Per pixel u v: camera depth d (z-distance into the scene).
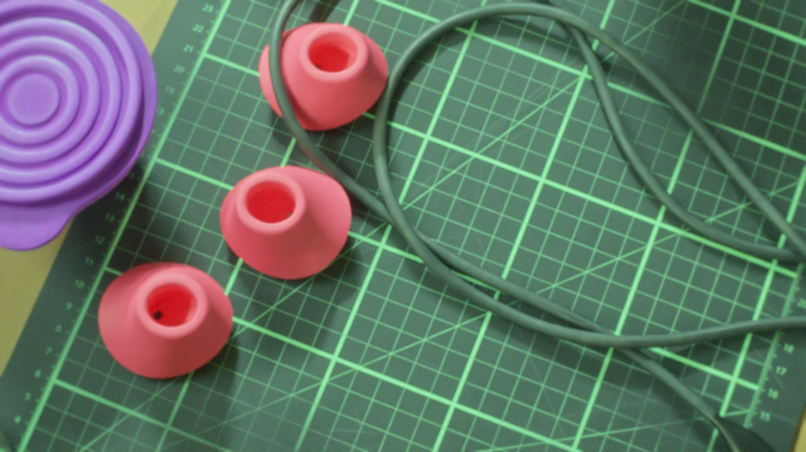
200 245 0.676
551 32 0.704
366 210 0.681
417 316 0.669
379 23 0.704
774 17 0.708
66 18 0.656
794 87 0.699
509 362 0.664
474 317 0.669
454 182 0.685
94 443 0.652
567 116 0.694
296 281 0.672
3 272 0.674
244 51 0.700
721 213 0.683
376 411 0.658
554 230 0.680
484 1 0.708
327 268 0.674
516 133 0.691
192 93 0.694
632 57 0.694
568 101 0.696
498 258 0.676
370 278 0.673
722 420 0.649
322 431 0.655
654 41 0.704
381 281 0.673
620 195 0.684
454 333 0.667
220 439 0.654
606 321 0.669
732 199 0.685
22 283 0.673
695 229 0.677
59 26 0.653
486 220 0.680
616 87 0.698
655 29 0.705
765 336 0.668
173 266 0.660
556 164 0.688
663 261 0.677
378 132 0.684
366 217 0.680
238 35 0.702
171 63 0.698
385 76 0.688
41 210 0.632
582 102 0.696
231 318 0.659
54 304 0.668
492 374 0.663
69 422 0.655
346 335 0.666
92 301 0.669
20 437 0.652
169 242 0.676
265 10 0.705
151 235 0.677
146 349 0.644
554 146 0.690
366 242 0.677
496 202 0.683
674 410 0.659
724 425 0.648
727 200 0.684
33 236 0.629
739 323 0.665
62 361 0.661
